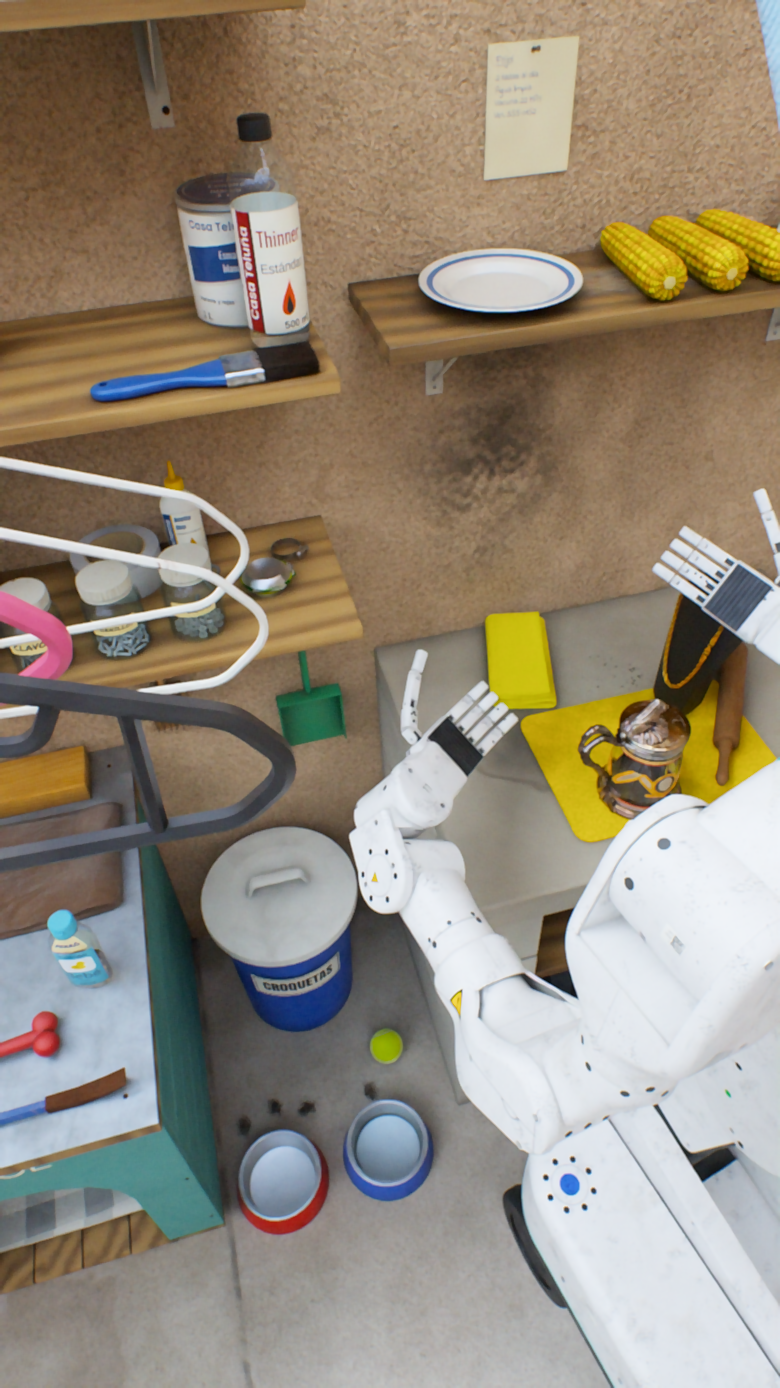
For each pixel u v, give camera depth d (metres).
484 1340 1.434
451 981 0.878
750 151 1.096
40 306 1.004
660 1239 1.198
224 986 1.885
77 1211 1.519
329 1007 1.778
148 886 1.481
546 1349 1.422
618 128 1.037
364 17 0.899
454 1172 1.612
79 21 0.636
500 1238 1.535
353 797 1.773
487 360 1.196
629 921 0.643
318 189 0.997
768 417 1.389
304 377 0.874
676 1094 1.173
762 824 0.603
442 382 1.195
